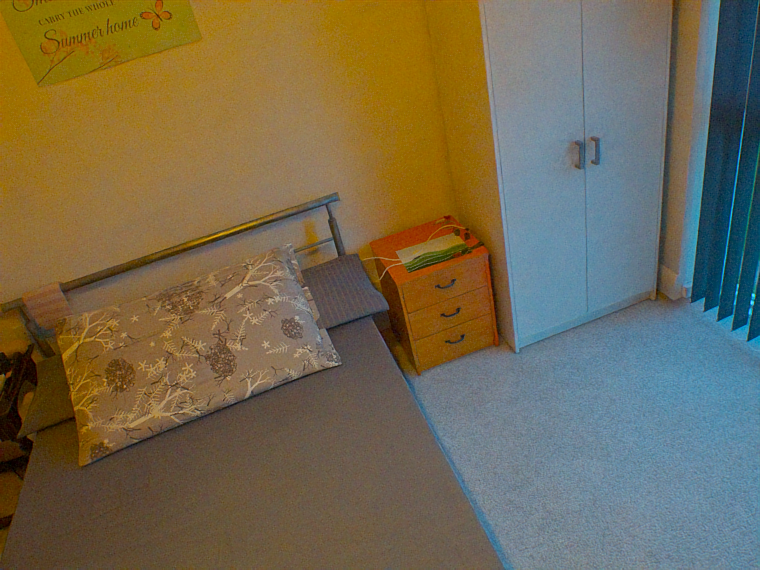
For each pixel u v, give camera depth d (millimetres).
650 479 2005
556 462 2150
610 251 2545
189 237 2535
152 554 1585
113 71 2137
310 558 1472
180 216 2478
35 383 2524
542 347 2679
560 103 2120
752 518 1809
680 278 2684
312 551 1487
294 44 2270
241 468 1778
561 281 2549
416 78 2474
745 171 2150
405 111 2532
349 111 2462
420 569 1383
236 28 2184
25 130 2148
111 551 1623
